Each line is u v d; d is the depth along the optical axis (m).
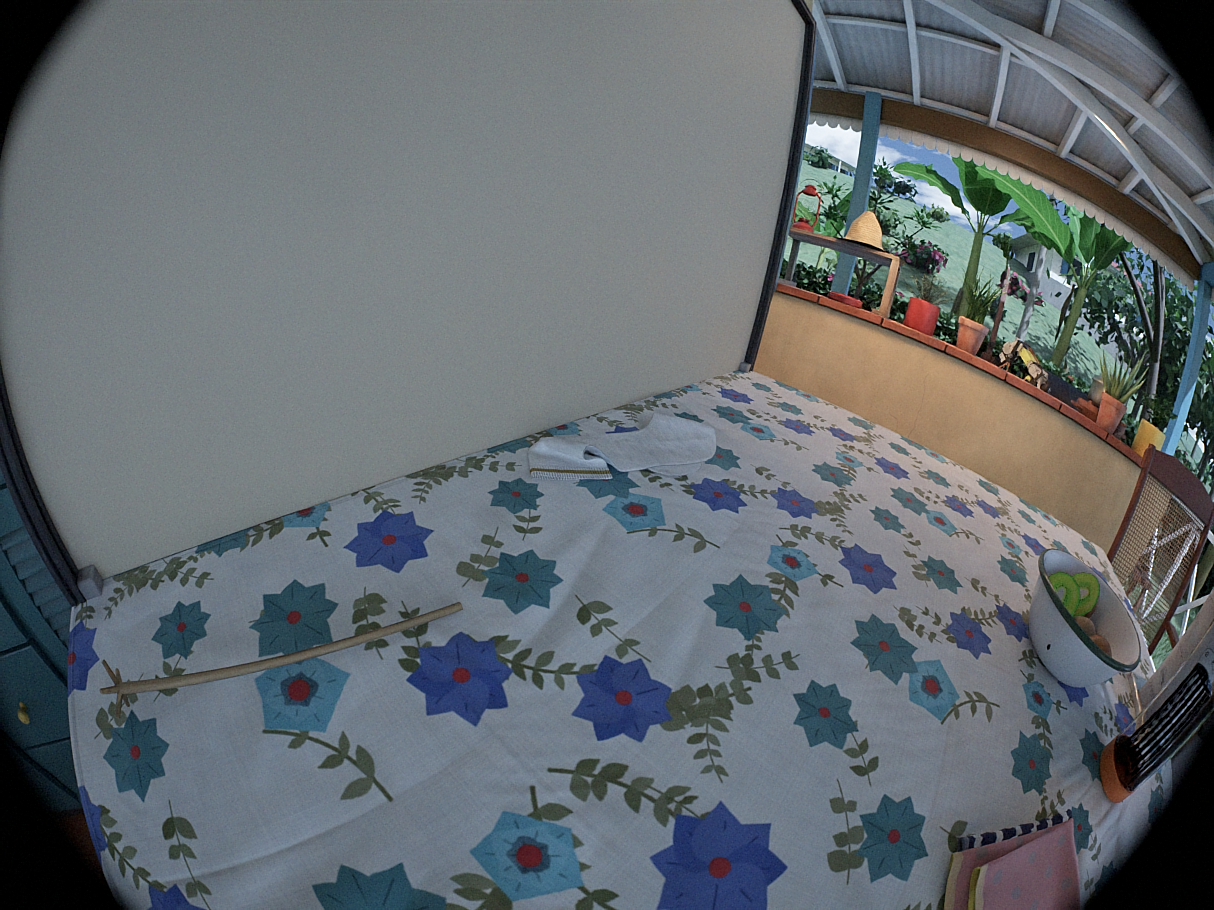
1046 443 0.909
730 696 0.201
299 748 0.122
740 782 0.151
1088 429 0.756
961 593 0.283
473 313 0.332
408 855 0.096
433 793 0.128
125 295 0.115
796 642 0.239
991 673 0.193
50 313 0.067
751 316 0.791
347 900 0.064
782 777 0.152
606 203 0.387
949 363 1.151
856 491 0.443
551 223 0.350
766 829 0.125
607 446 0.448
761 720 0.185
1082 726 0.105
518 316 0.370
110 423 0.127
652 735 0.176
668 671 0.215
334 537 0.257
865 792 0.135
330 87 0.160
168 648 0.126
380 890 0.075
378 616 0.211
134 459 0.147
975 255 4.015
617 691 0.199
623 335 0.501
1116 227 0.936
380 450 0.314
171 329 0.151
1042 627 0.191
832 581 0.298
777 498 0.406
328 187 0.198
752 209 0.622
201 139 0.115
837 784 0.143
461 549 0.279
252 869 0.053
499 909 0.083
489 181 0.285
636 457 0.433
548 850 0.114
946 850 0.082
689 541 0.328
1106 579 0.275
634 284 0.476
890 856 0.093
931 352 1.192
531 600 0.250
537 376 0.421
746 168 0.556
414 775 0.133
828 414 0.691
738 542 0.334
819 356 1.509
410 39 0.176
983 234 3.840
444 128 0.235
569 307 0.414
